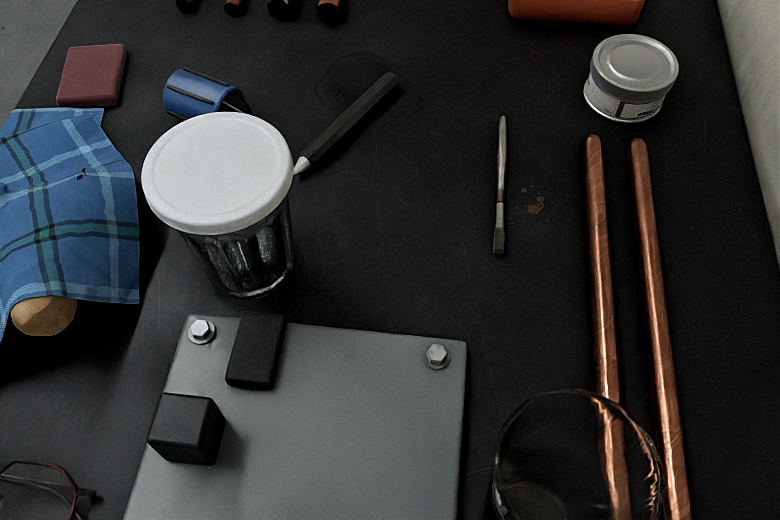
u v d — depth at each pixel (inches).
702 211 19.64
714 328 17.57
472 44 23.72
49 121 21.79
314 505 14.80
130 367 17.14
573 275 18.50
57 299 15.74
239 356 16.34
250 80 22.84
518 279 18.45
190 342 16.99
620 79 20.65
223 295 18.27
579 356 17.18
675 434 15.47
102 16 24.77
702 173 20.42
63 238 16.71
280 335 16.68
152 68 23.22
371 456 15.37
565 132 21.39
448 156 20.90
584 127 21.50
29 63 74.37
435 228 19.41
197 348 16.90
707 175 20.37
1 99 71.34
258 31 24.22
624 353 17.21
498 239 18.82
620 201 19.87
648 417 16.29
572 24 24.25
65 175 19.79
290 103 22.22
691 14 24.49
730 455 15.77
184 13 24.82
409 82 22.71
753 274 18.45
